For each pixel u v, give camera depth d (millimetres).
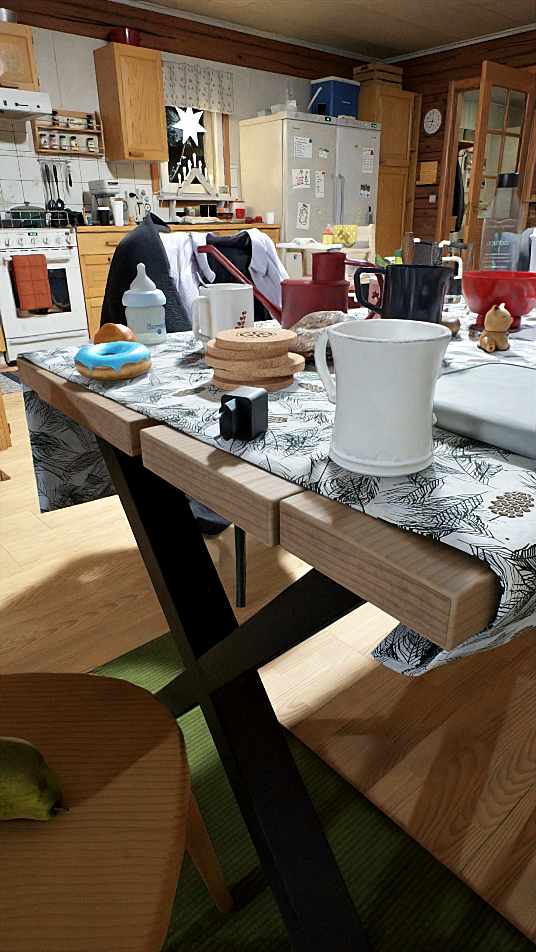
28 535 1928
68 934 436
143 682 1304
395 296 847
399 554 358
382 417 439
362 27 5151
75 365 824
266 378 708
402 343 408
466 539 361
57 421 960
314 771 1091
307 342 812
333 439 477
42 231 3966
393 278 843
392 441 445
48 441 961
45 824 516
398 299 845
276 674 1331
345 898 770
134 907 453
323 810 1019
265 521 439
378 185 5965
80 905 455
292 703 1251
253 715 805
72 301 4242
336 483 452
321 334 516
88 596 1612
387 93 5684
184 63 4756
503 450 511
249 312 888
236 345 689
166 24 4686
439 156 6071
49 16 4141
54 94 4299
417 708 1236
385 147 5876
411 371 423
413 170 6285
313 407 632
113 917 446
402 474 453
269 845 752
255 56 5269
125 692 656
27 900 459
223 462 497
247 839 972
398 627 509
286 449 519
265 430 565
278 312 1029
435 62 5828
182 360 850
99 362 719
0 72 3781
